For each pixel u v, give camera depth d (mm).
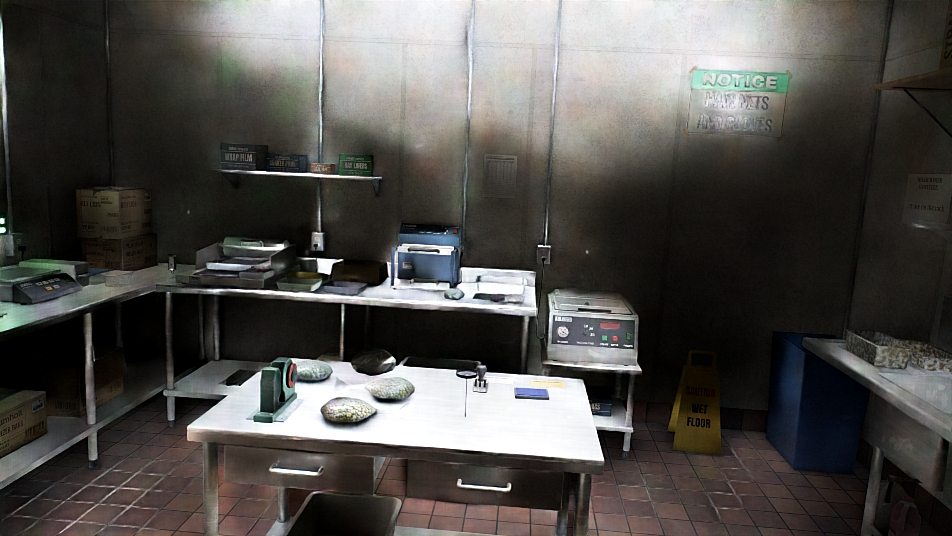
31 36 3707
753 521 3248
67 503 3099
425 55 4210
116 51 4364
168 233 4523
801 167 4131
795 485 3653
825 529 3207
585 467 1809
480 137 4260
